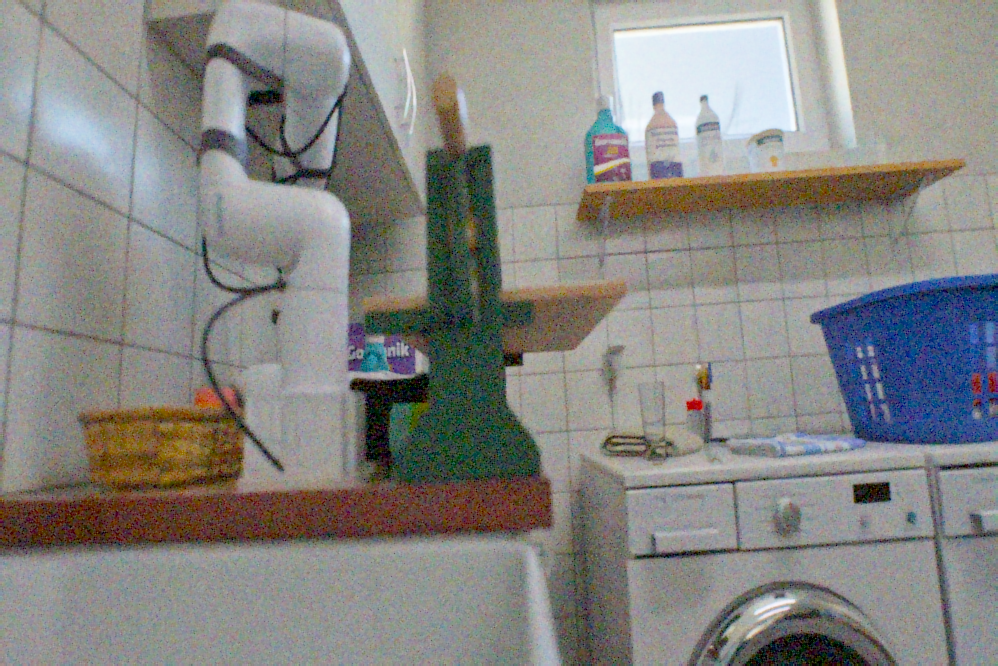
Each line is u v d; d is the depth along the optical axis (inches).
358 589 15.44
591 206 57.06
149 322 27.62
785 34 67.16
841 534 33.11
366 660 15.05
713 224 59.97
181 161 31.00
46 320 21.20
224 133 20.60
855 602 32.65
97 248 24.15
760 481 34.01
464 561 15.37
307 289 21.37
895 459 33.46
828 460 33.81
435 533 16.68
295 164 28.06
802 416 56.46
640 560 33.97
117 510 17.48
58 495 18.28
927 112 59.89
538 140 62.79
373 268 62.15
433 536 16.80
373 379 32.51
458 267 16.66
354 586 15.46
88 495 17.85
